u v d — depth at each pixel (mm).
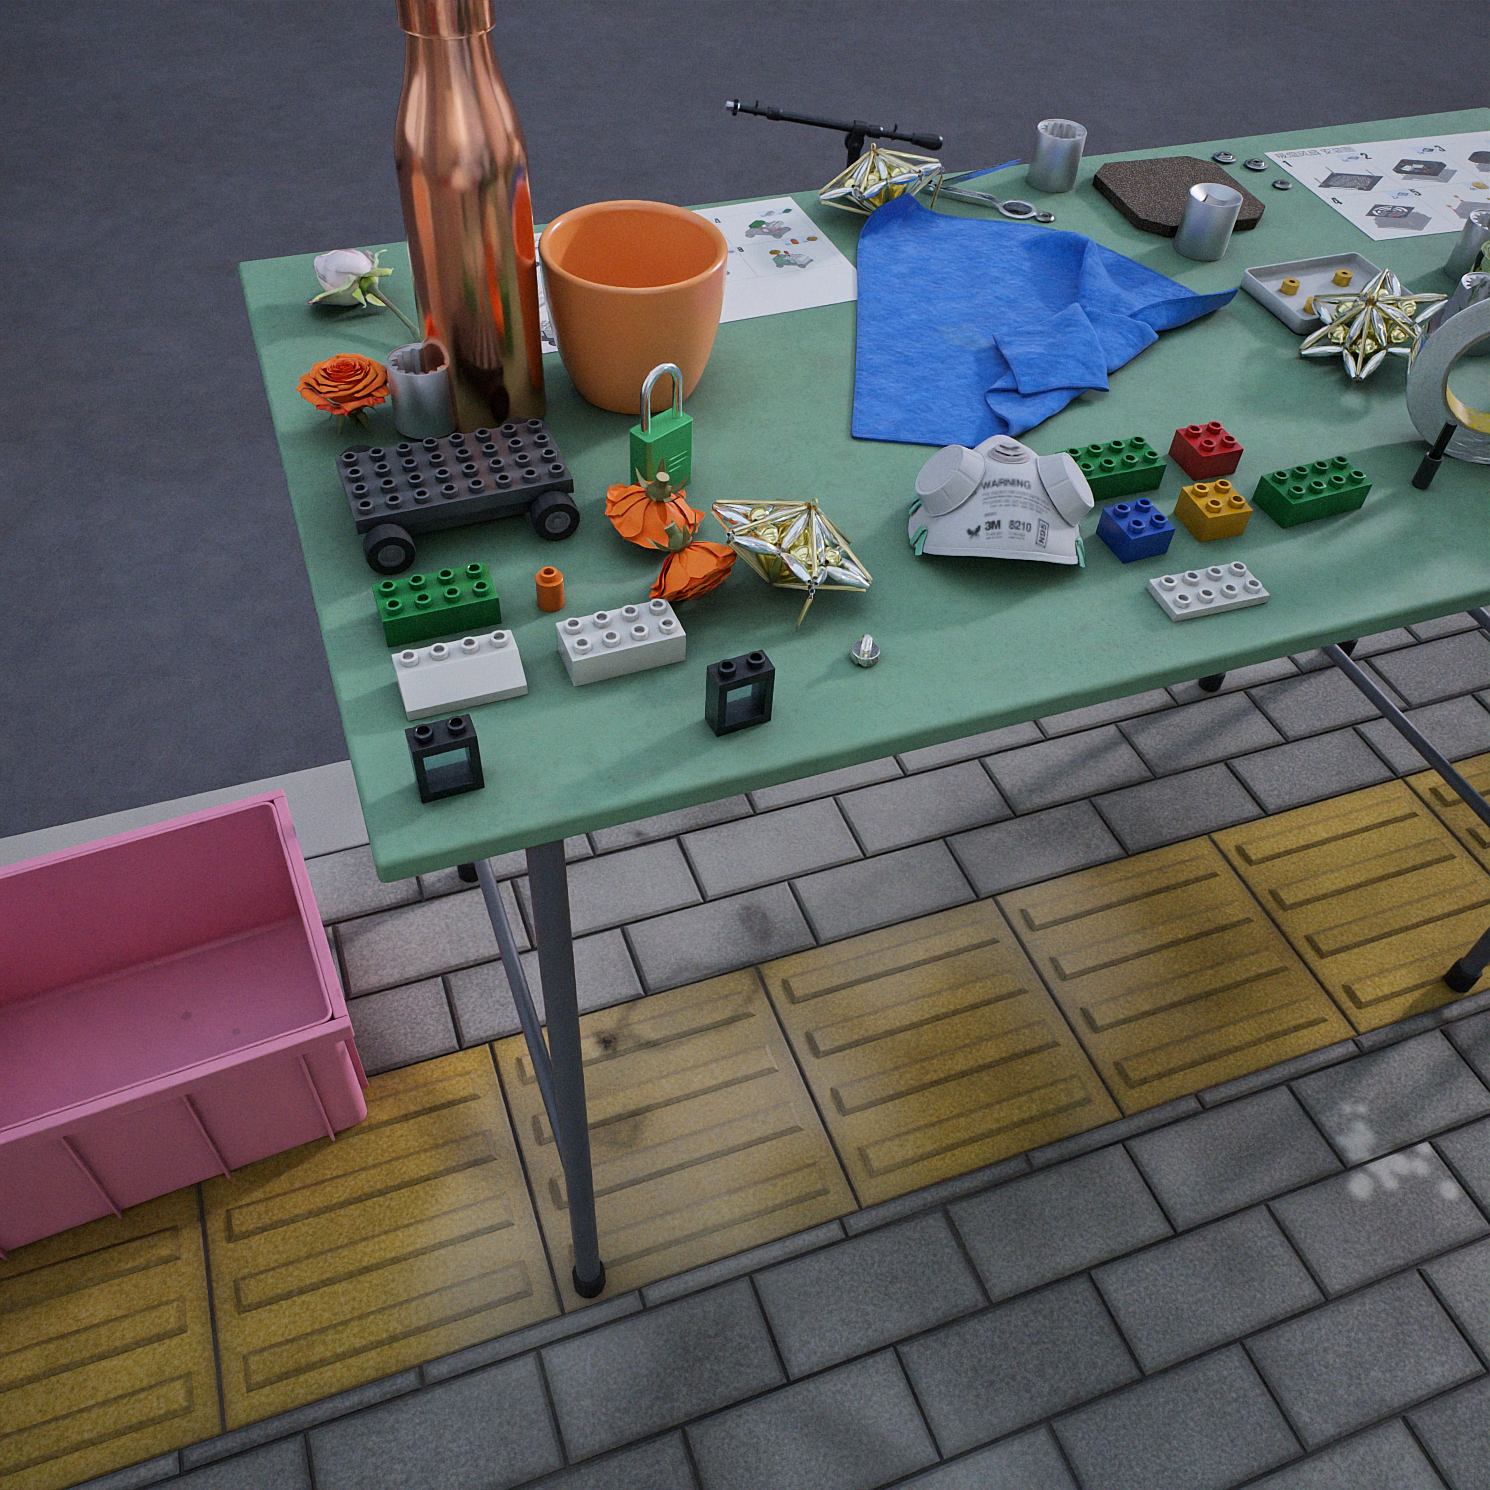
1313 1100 1386
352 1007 1407
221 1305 1200
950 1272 1248
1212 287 1034
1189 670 747
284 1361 1166
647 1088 1360
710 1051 1396
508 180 741
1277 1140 1355
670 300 804
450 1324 1198
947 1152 1332
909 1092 1373
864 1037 1411
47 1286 1200
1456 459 890
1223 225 1041
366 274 929
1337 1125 1368
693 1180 1300
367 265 937
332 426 856
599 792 658
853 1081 1379
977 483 766
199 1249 1232
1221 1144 1349
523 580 763
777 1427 1149
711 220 1069
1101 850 1599
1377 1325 1232
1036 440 882
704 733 689
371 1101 1337
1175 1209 1299
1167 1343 1212
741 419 882
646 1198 1285
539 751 675
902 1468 1132
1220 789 1677
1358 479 831
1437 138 1248
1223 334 986
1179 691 1792
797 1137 1335
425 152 720
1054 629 756
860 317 974
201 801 1584
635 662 711
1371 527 835
